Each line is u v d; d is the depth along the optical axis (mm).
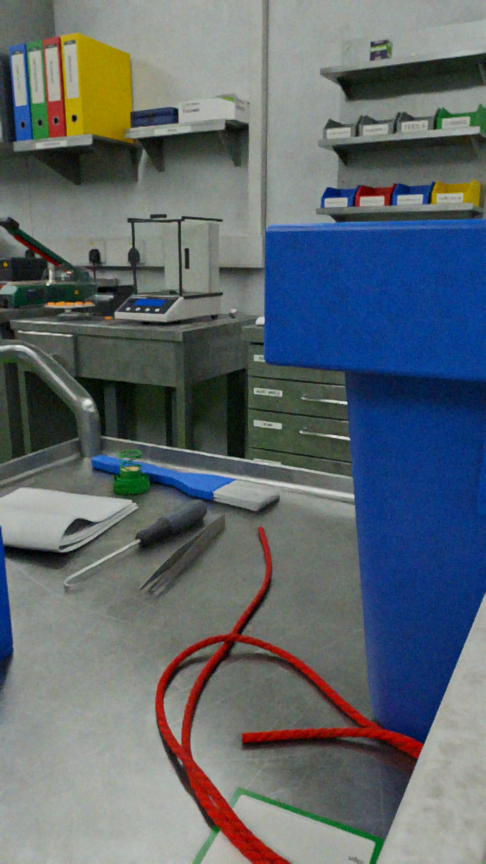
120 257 2701
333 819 258
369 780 277
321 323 232
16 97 2452
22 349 712
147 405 2869
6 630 358
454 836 96
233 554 484
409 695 285
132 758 289
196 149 2478
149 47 2474
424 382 238
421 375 219
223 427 2707
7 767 284
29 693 332
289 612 406
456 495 246
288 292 235
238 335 2288
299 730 300
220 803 257
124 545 499
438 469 246
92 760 288
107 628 389
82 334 2146
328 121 2085
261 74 2255
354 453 269
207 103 2263
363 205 2055
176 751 284
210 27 2343
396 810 262
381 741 299
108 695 330
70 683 339
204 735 303
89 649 368
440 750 112
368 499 267
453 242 205
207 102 2262
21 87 2431
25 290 2384
